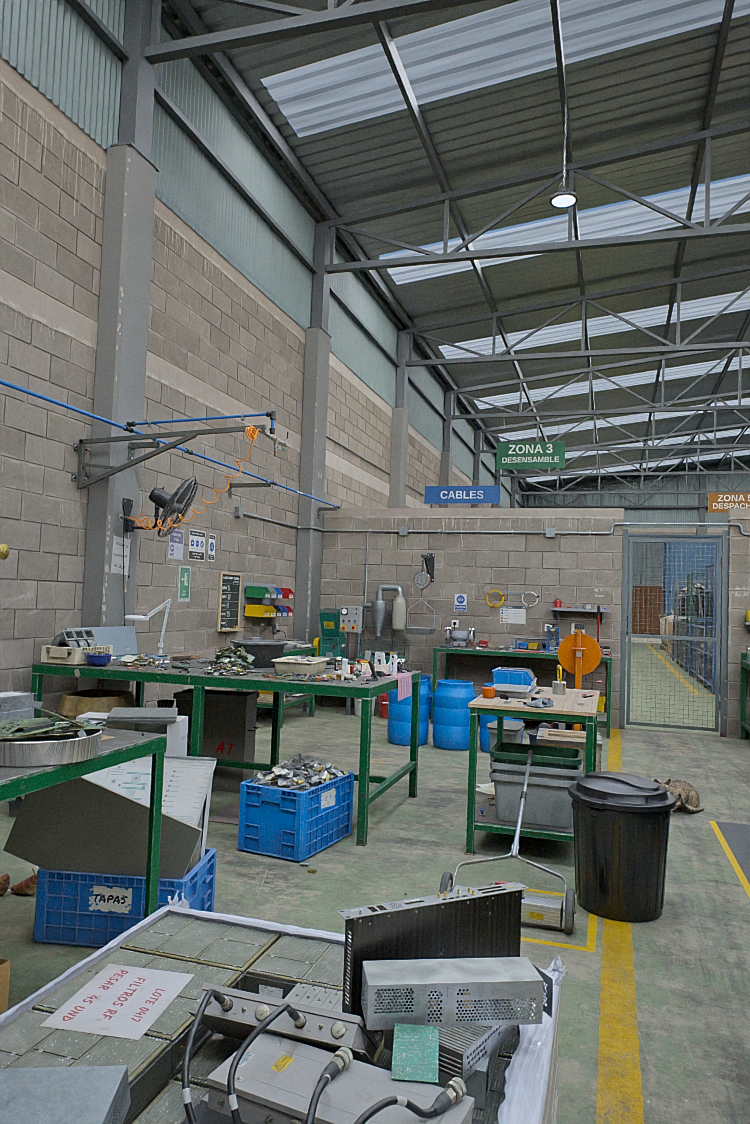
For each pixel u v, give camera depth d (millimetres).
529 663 9270
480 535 9533
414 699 5500
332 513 10110
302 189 9703
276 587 9202
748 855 4397
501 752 4323
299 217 9682
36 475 5395
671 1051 2430
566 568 9208
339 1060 1427
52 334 5516
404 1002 1533
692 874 4075
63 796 3031
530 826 4240
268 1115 1348
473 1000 1550
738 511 8691
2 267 5055
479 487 9638
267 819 4137
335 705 9950
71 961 2874
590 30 7413
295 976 1840
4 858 3937
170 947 1966
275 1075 1415
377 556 9901
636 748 7720
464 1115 1324
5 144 5059
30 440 5328
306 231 9882
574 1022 2579
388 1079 1416
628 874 3414
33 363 5342
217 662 5077
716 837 4762
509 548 9418
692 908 3608
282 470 9374
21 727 2310
